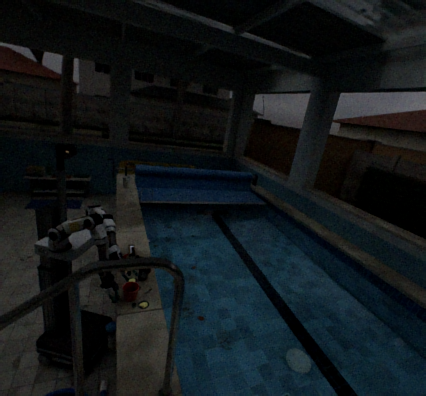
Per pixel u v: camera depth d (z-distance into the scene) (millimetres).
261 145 6509
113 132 5169
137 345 1333
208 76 5465
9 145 4578
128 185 3698
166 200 3751
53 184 5101
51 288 720
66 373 1889
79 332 808
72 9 3551
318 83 3703
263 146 6542
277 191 4604
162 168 4209
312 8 2239
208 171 4552
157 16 2547
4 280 2666
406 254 2524
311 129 3826
